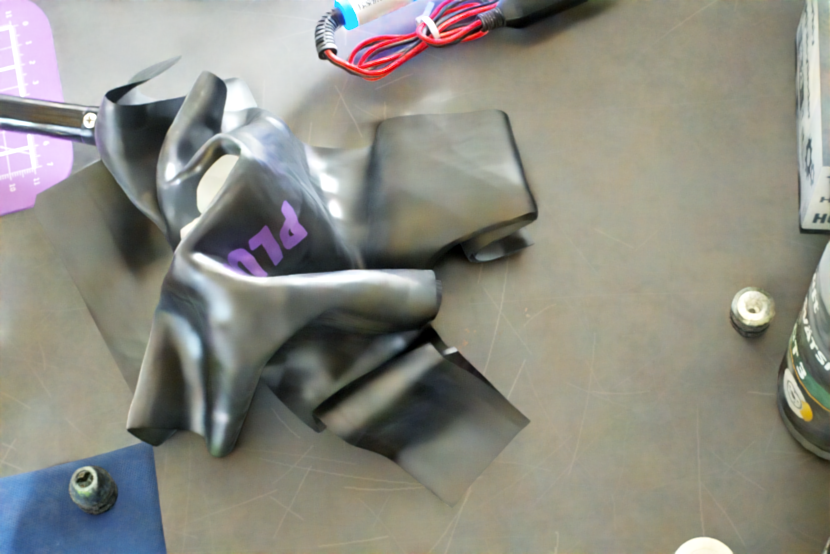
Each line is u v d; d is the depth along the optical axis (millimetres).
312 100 824
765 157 795
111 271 776
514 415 737
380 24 841
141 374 725
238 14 849
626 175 796
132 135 743
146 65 839
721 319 761
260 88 829
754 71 816
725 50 822
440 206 760
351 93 825
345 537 727
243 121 782
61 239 775
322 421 706
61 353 773
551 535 722
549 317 766
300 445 747
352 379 755
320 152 809
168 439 752
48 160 815
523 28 835
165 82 834
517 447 740
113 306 776
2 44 846
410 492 734
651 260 776
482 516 728
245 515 734
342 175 803
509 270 778
